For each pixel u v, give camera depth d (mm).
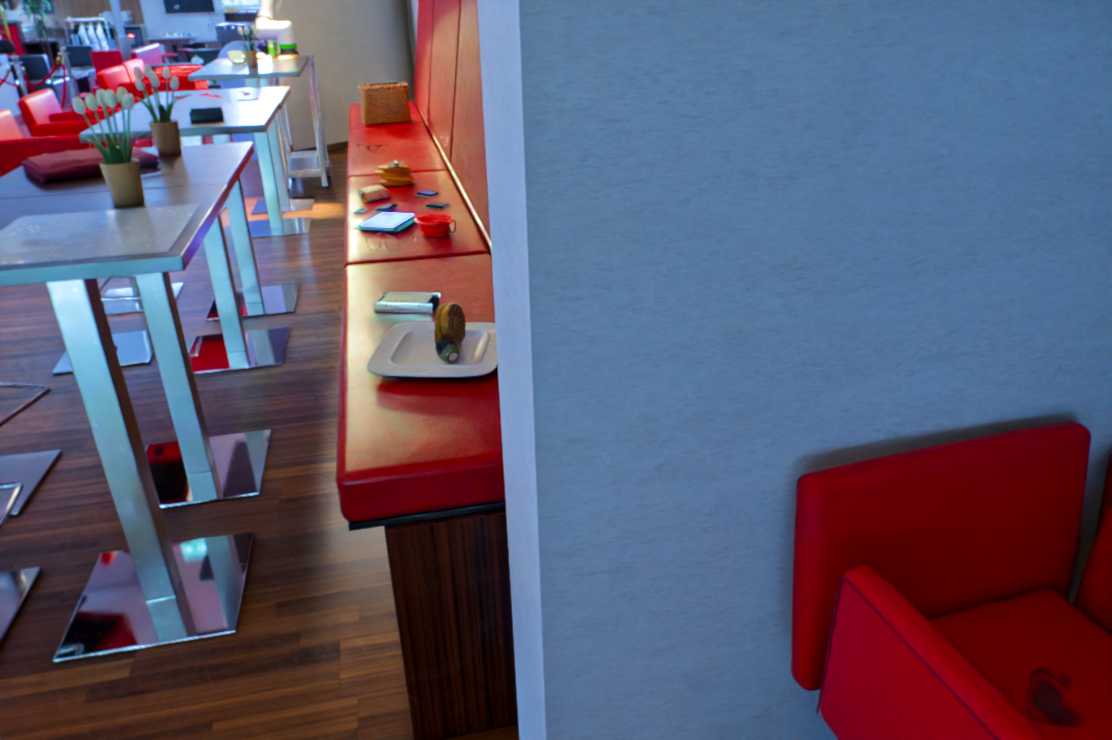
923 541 1085
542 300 914
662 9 809
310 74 6317
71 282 1815
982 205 992
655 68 832
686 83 846
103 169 1897
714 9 820
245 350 3722
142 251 1596
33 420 3172
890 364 1065
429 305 2178
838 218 955
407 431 1615
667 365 988
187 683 1957
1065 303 1089
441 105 4243
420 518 1551
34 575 2308
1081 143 987
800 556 1056
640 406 1005
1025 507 1125
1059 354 1125
